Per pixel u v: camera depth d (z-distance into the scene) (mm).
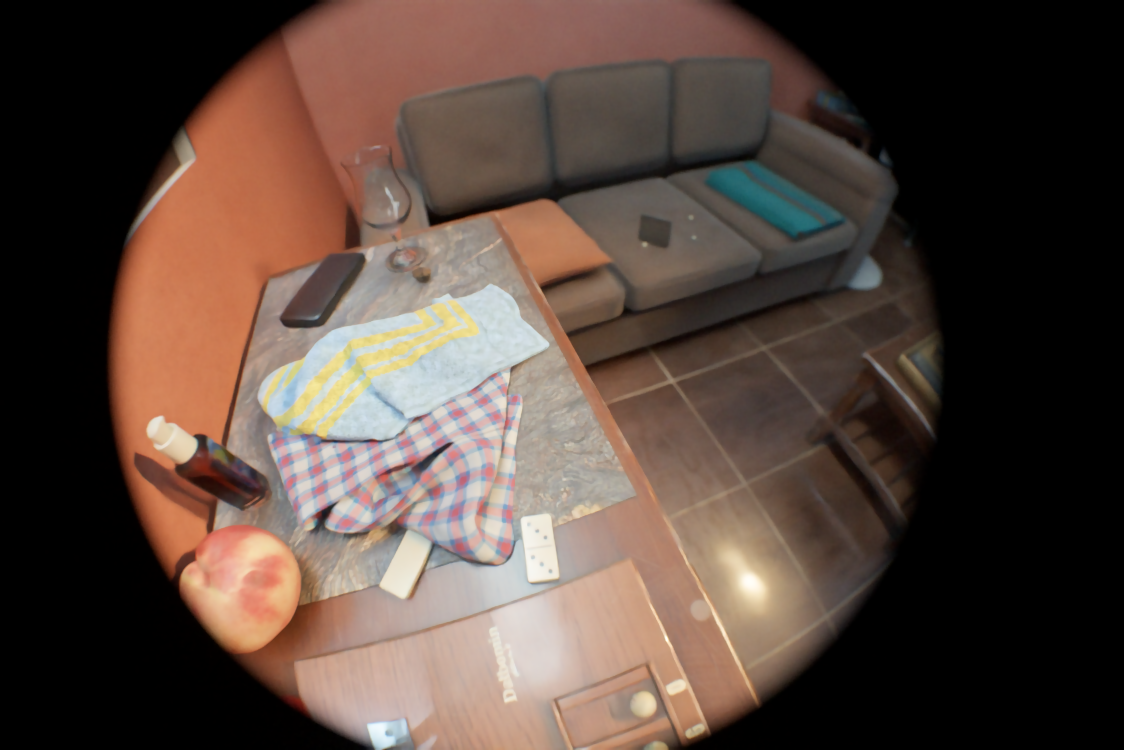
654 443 1162
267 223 646
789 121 1340
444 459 282
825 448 1079
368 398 347
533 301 451
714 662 211
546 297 1020
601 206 1304
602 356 1280
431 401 350
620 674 200
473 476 280
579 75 1117
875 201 1086
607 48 1255
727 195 1288
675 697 190
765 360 1325
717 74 1193
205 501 326
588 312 1031
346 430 326
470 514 257
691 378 1308
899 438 910
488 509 290
